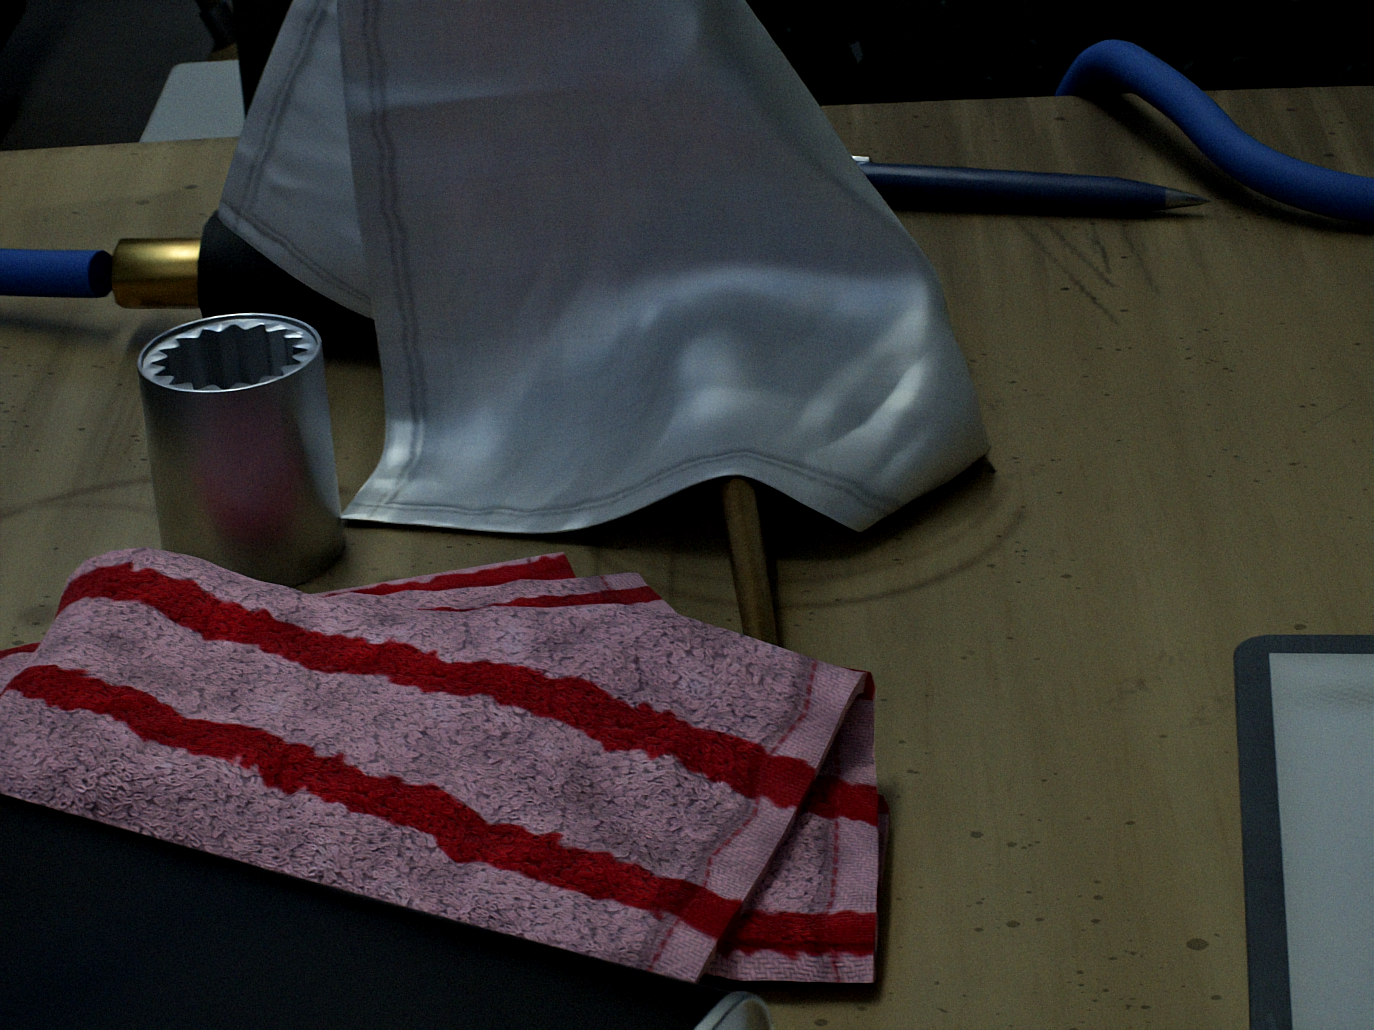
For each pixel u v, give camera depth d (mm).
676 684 597
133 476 758
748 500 685
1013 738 636
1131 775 621
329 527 710
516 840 572
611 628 606
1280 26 1084
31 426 785
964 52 1090
